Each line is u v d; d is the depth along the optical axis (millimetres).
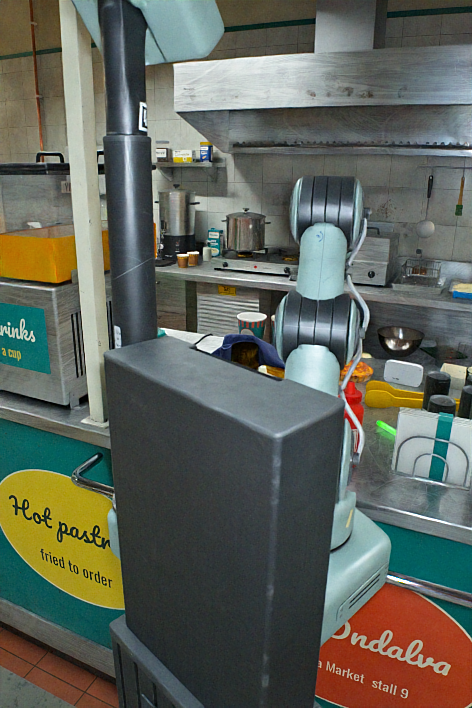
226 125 3228
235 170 3366
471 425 926
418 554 931
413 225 3011
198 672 549
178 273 3022
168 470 496
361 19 2433
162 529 531
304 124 3059
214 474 443
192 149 3446
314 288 637
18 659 1600
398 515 891
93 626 1426
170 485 500
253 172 3319
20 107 3930
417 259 3040
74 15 903
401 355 2821
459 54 2081
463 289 2602
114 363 525
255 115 3164
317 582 480
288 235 3348
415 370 1392
